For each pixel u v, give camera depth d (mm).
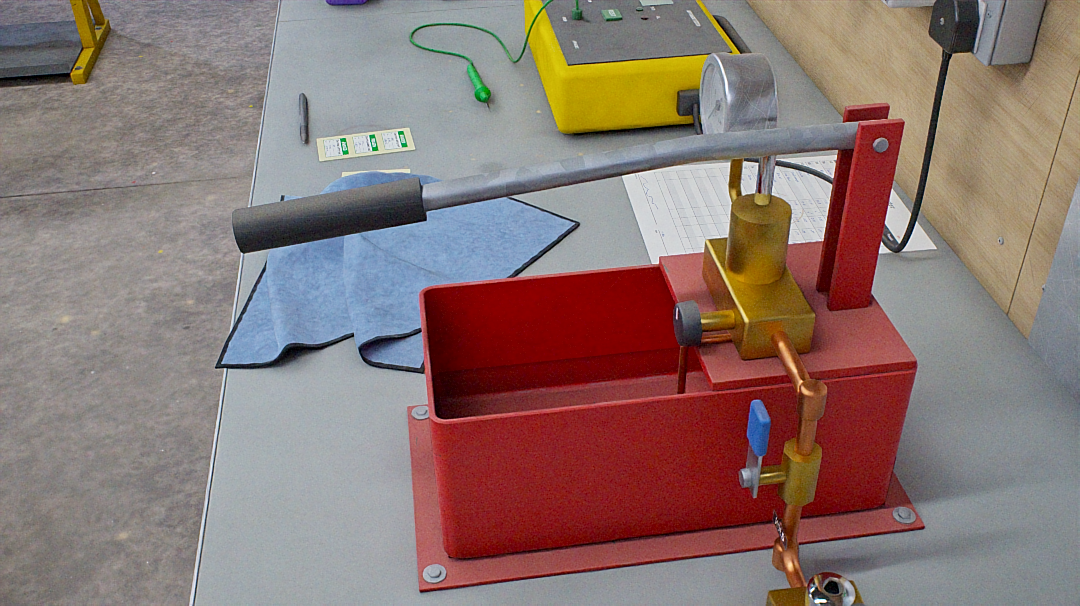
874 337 758
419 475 861
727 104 722
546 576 780
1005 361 969
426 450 884
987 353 978
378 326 1006
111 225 2908
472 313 852
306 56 1553
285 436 906
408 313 1034
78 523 2038
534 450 733
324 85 1472
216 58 3808
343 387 957
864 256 758
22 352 2466
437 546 801
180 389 2349
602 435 733
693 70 1289
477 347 872
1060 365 941
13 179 3124
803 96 1416
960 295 1051
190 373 2393
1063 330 932
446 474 735
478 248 1130
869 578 774
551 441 730
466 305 846
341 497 849
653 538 803
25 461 2177
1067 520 815
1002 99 993
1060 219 922
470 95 1438
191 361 2427
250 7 4205
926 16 1121
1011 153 987
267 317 1039
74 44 3817
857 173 717
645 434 739
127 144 3289
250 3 4240
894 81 1209
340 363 984
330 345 1006
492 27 1629
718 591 768
